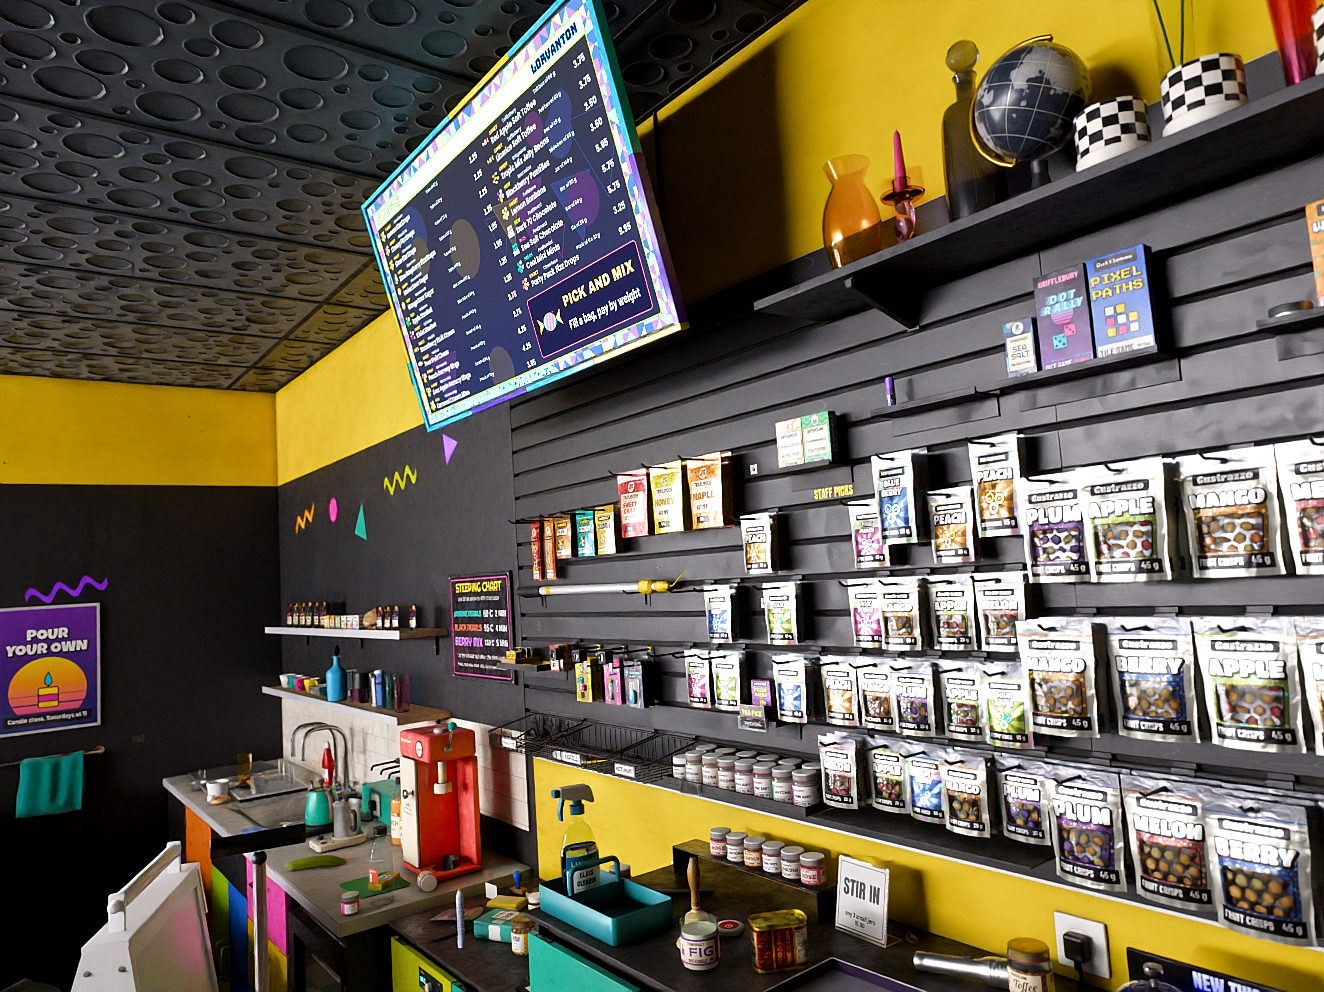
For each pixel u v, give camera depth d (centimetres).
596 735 254.8
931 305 166.6
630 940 171.9
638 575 239.2
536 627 282.1
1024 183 152.0
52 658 450.7
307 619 443.6
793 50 197.7
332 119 231.8
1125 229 138.6
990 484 150.6
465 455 327.7
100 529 470.8
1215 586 128.3
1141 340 131.7
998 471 149.6
